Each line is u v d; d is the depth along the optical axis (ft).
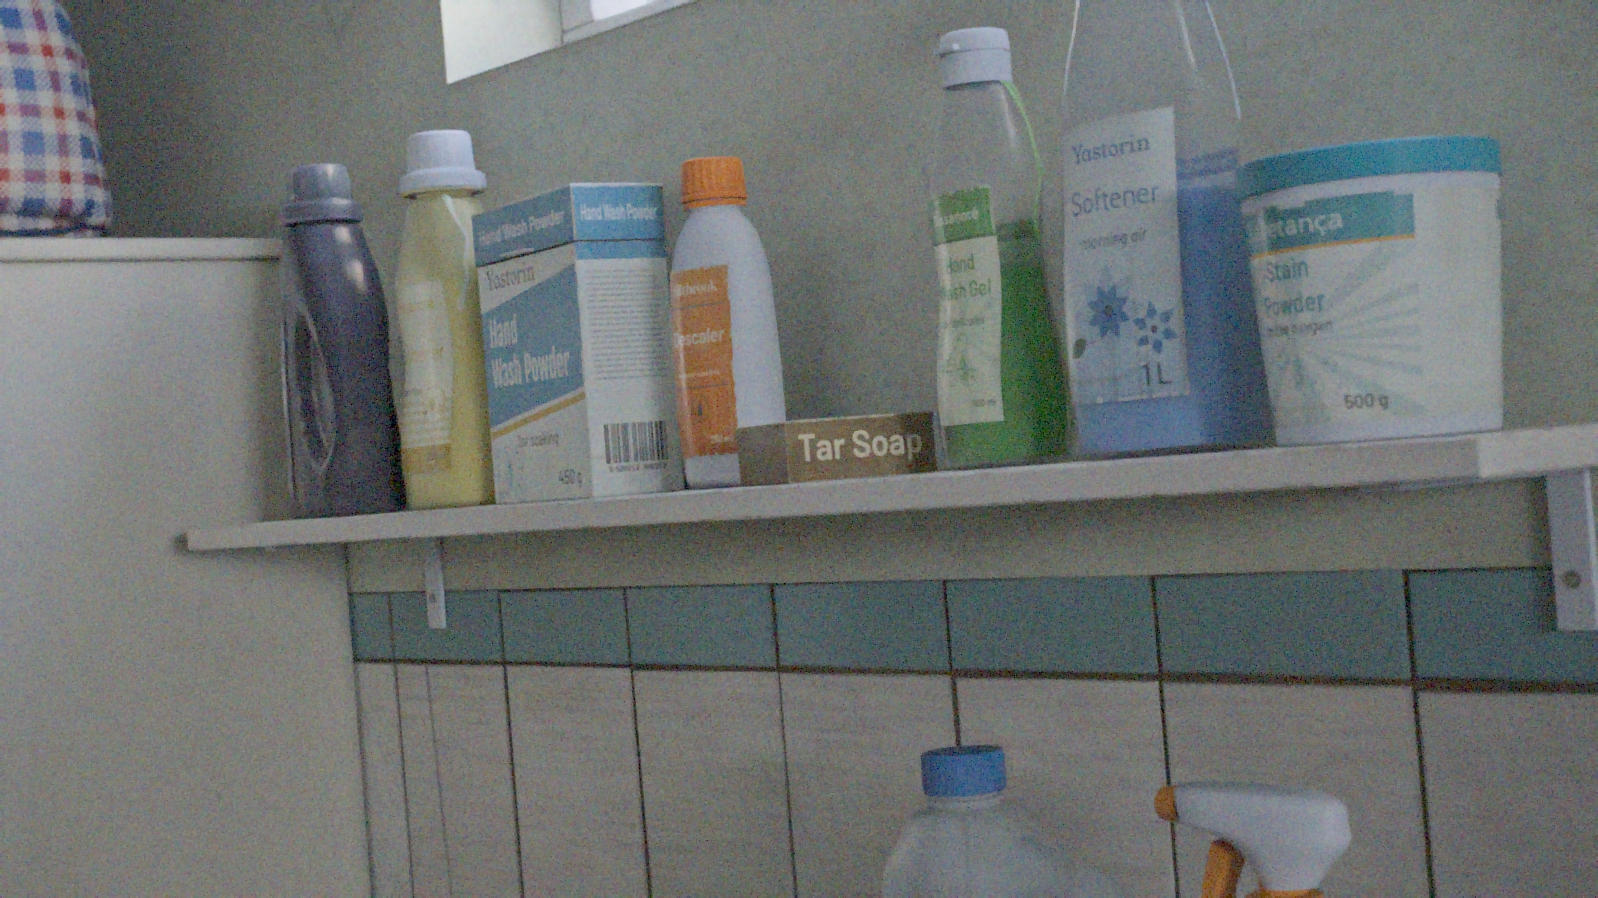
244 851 5.961
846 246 4.592
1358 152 3.140
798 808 4.802
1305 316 3.201
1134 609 4.067
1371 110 3.630
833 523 4.670
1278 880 3.367
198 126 6.717
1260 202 3.247
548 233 4.779
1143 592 4.049
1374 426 3.165
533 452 4.904
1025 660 4.276
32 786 5.638
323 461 5.427
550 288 4.796
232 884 5.936
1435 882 3.620
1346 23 3.658
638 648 5.202
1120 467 3.347
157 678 5.845
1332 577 3.737
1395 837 3.672
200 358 5.962
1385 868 3.690
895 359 4.501
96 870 5.723
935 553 4.446
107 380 5.809
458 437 5.177
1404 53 3.579
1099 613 4.130
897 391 4.501
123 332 5.841
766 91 4.754
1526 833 3.490
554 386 4.804
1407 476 2.974
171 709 5.863
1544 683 3.459
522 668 5.569
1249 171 3.259
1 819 5.588
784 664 4.815
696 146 4.943
